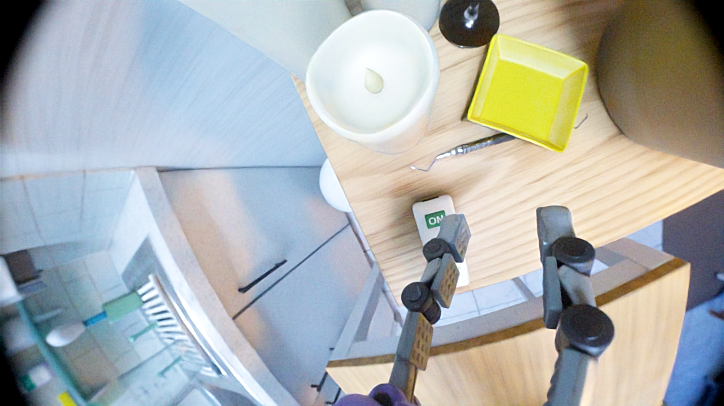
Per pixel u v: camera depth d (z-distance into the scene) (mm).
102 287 395
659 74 59
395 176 189
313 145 630
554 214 62
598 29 102
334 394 481
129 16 85
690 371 697
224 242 390
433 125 167
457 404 203
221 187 427
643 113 83
